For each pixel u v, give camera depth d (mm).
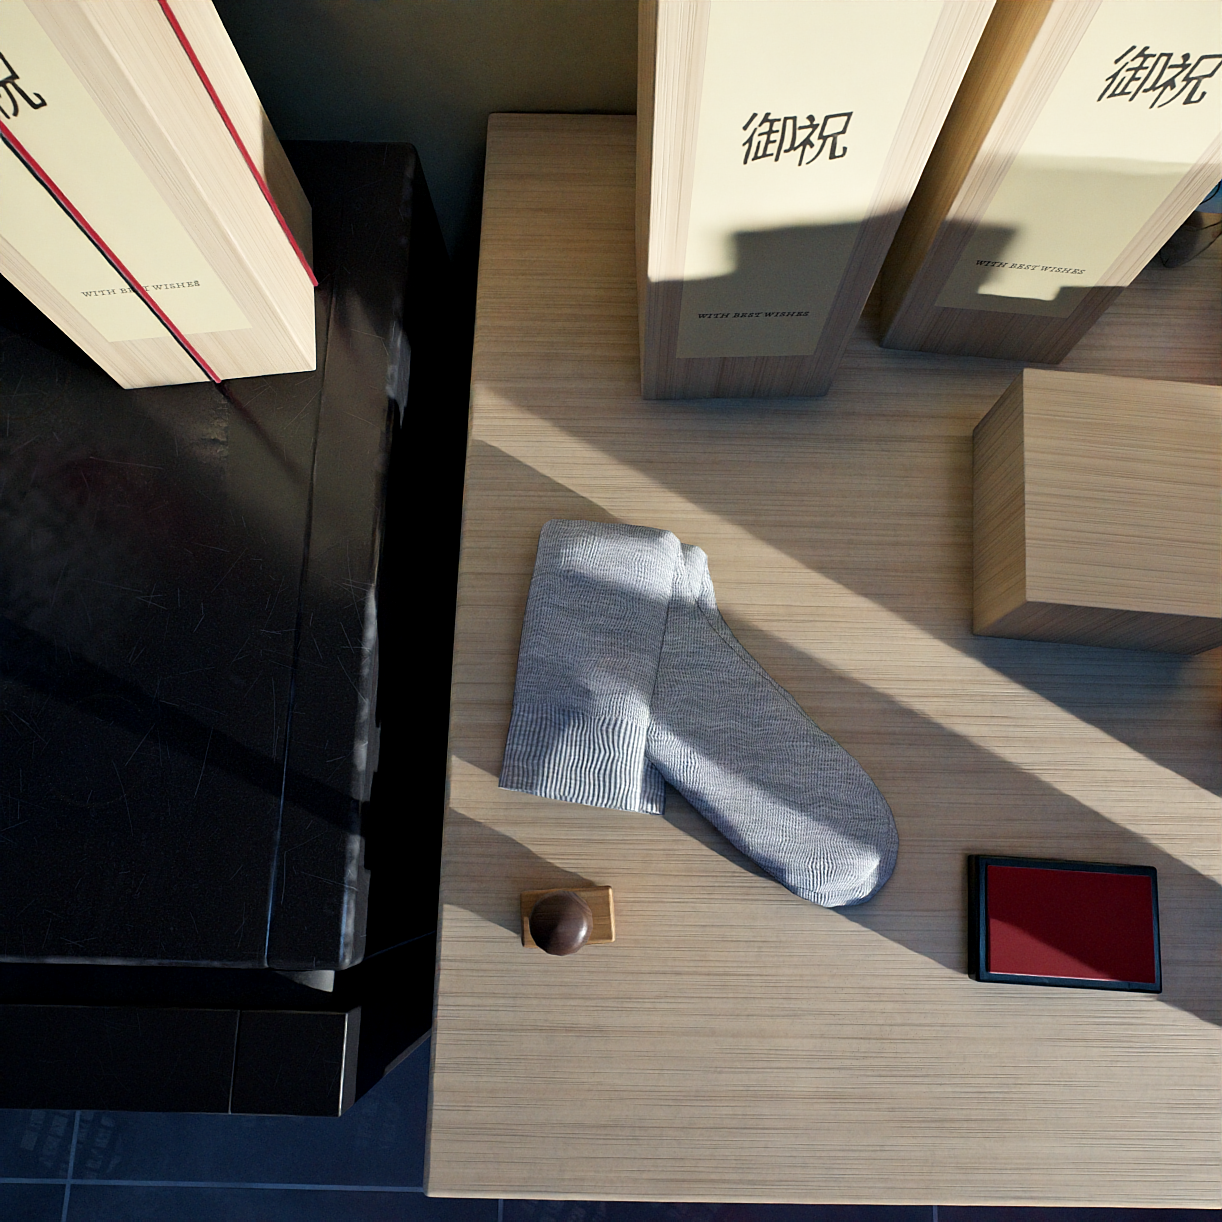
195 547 420
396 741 457
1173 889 409
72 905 386
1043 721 425
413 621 488
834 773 404
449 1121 387
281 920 385
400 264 453
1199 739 423
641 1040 395
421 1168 1171
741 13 246
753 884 409
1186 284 474
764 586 438
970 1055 394
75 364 440
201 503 425
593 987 399
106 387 437
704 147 293
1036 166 337
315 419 434
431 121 509
